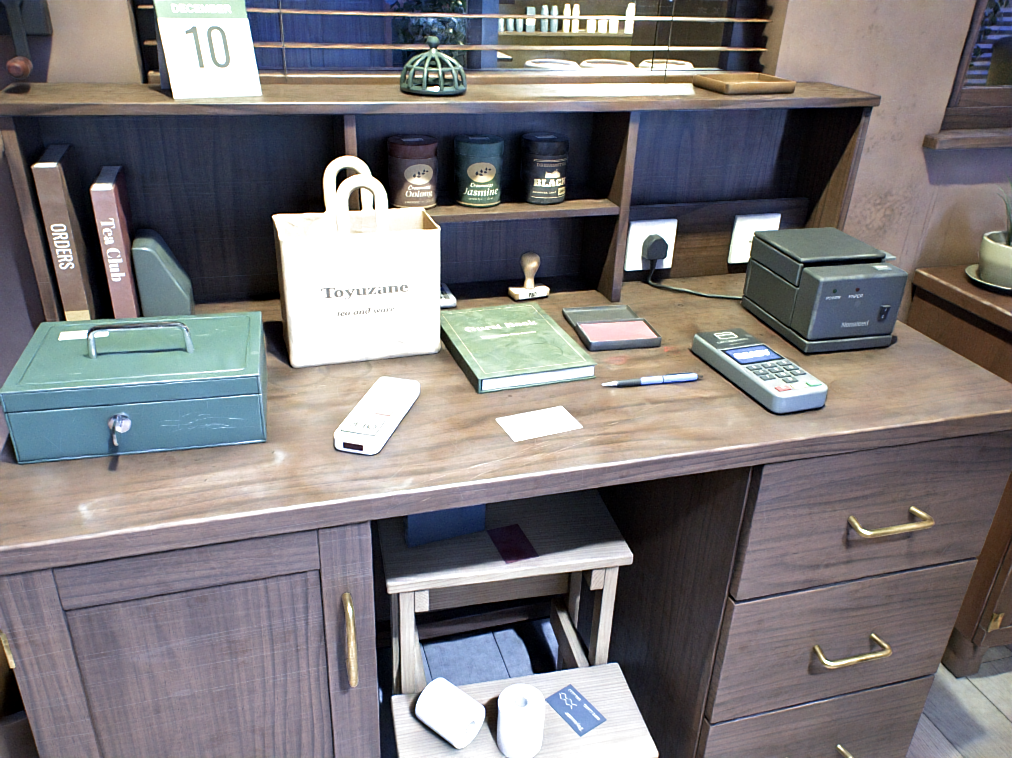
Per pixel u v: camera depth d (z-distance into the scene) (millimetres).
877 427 1038
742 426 1025
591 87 1307
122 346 958
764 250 1291
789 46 1419
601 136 1340
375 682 997
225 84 1097
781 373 1086
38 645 841
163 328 931
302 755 1027
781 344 1247
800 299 1212
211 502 847
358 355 1136
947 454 1107
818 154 1458
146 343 967
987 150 1635
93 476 880
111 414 892
